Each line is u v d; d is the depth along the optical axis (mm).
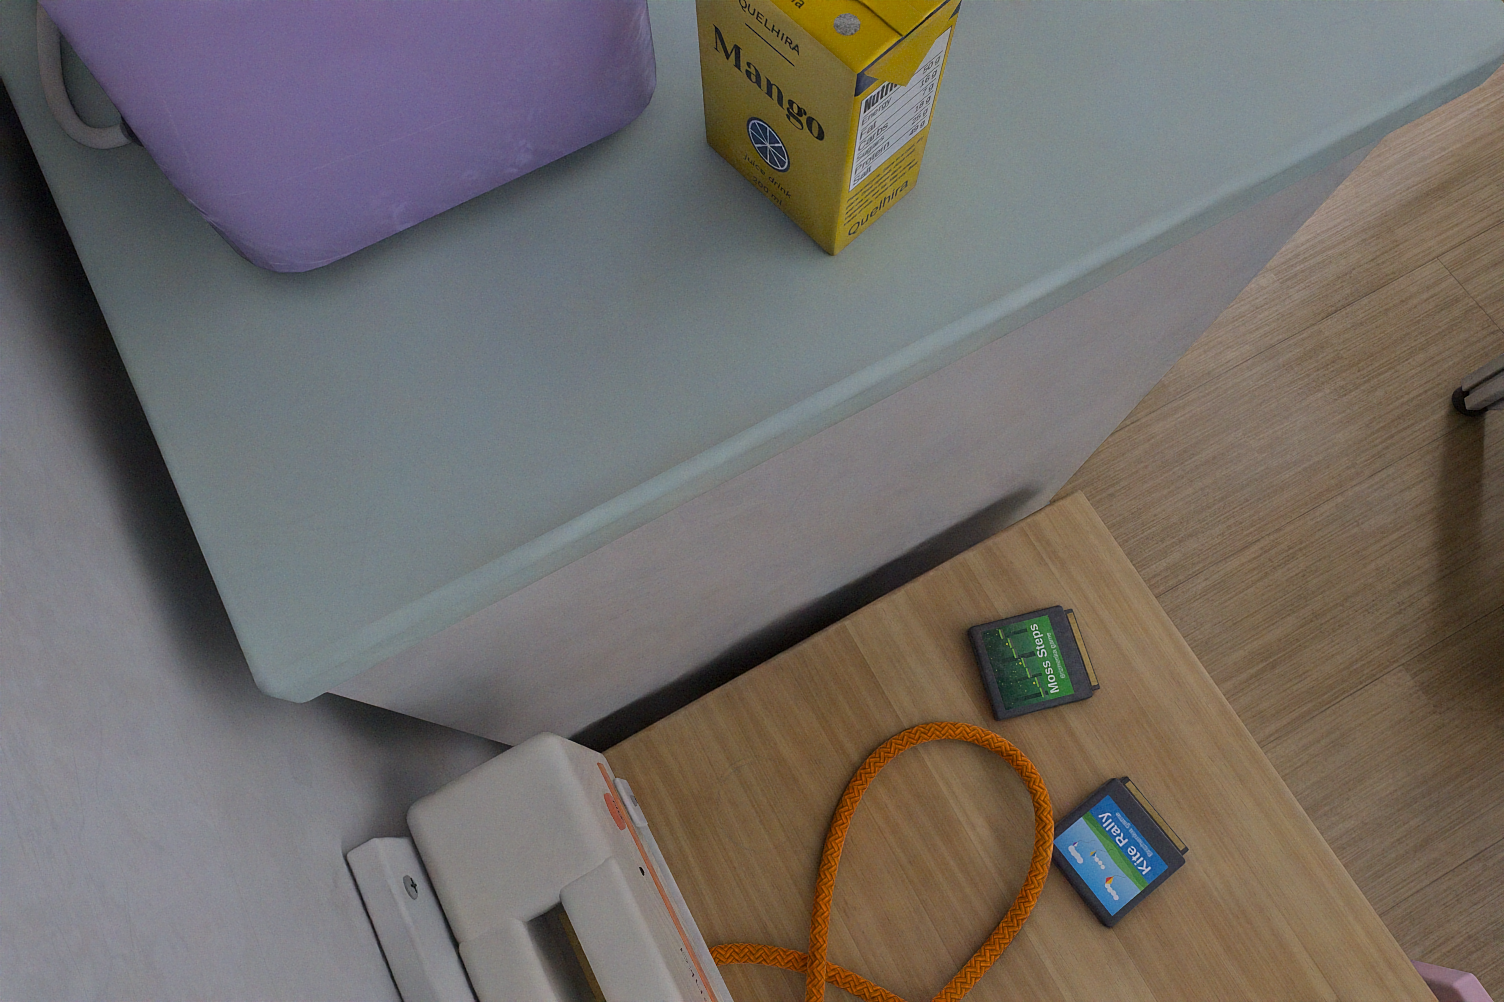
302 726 379
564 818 383
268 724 351
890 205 335
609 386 321
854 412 340
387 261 335
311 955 300
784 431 321
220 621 357
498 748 686
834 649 676
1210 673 1164
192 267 335
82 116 352
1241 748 655
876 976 617
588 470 313
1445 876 1099
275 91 261
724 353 324
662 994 365
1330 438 1247
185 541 364
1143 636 676
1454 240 1325
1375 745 1139
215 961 253
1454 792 1124
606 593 412
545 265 334
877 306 328
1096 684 657
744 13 271
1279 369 1275
